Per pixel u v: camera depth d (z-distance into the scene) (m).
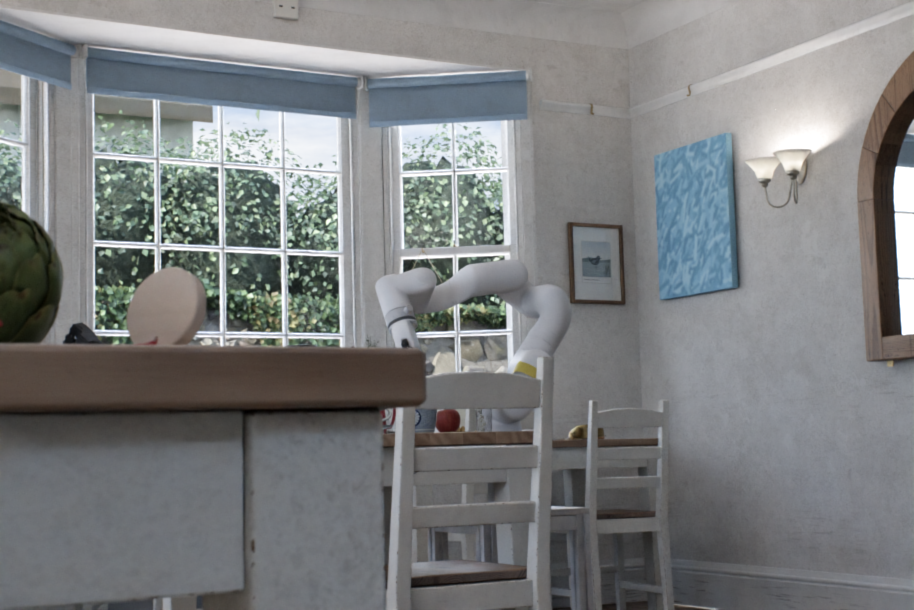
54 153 6.452
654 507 6.293
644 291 7.281
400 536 3.017
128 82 6.619
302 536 0.748
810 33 6.306
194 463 0.732
